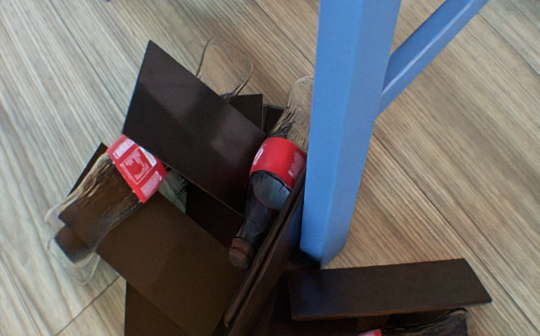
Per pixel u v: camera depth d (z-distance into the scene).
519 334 0.506
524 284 0.523
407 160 0.580
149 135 0.457
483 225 0.548
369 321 0.525
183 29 0.660
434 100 0.602
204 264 0.522
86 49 0.662
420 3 0.648
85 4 0.687
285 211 0.473
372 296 0.485
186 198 0.566
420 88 0.608
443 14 0.406
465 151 0.578
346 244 0.554
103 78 0.645
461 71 0.612
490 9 0.639
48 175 0.606
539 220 0.544
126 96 0.633
